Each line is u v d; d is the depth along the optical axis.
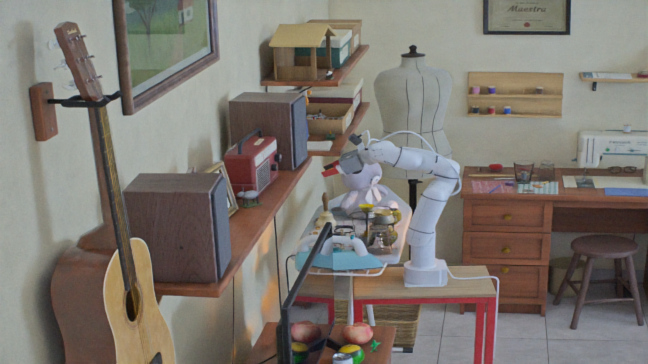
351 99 4.176
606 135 4.761
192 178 2.251
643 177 4.879
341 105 4.162
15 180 1.769
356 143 3.628
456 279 3.816
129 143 2.334
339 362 3.028
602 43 4.889
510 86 5.018
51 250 1.929
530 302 4.928
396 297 3.681
